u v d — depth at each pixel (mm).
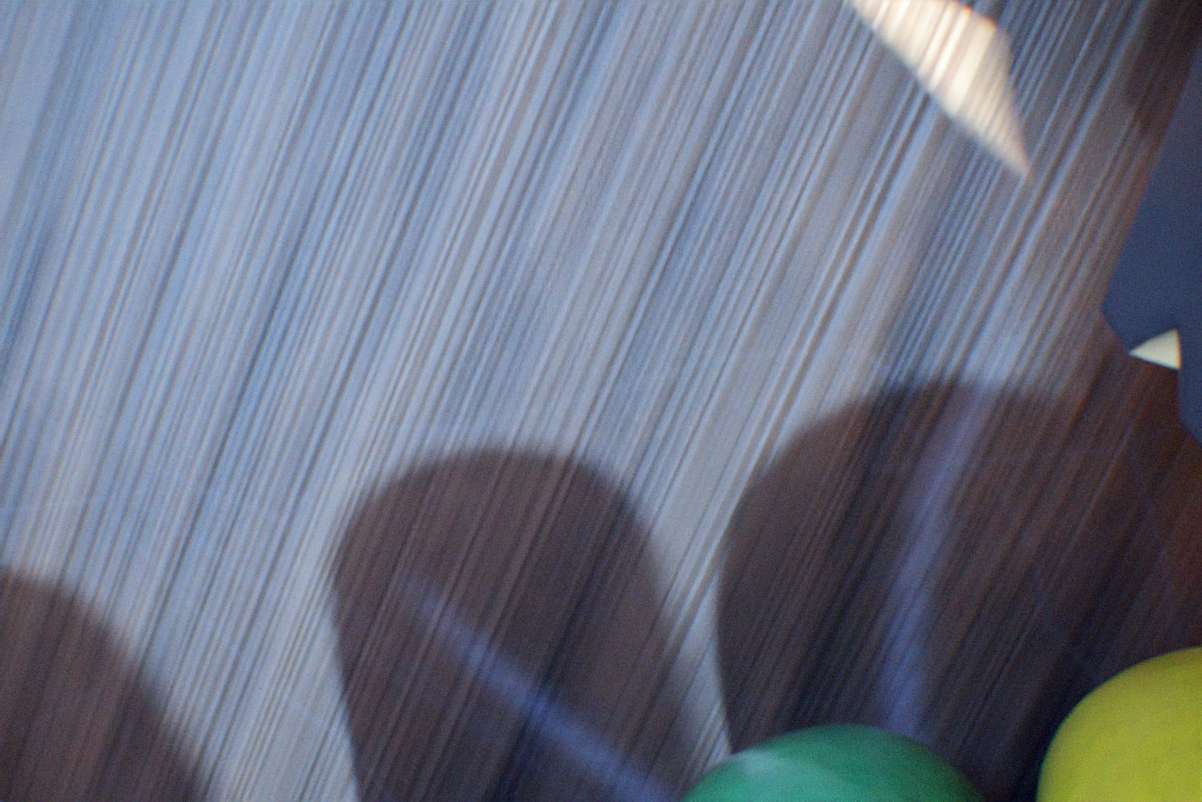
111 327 88
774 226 87
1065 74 85
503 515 91
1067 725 81
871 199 87
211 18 84
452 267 87
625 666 94
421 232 87
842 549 92
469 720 95
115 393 89
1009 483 91
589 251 87
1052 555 92
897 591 93
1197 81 73
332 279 87
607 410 90
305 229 87
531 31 84
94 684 94
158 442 90
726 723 95
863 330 89
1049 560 92
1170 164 74
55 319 88
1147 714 76
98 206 86
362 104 85
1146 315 73
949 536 92
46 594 92
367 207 86
